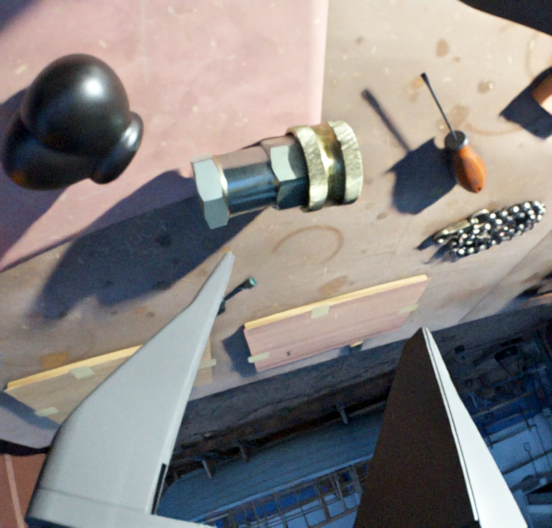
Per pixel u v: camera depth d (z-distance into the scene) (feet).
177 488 17.898
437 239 1.230
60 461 0.184
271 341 1.640
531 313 14.040
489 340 16.472
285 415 15.805
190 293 1.134
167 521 0.194
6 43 0.290
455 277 1.669
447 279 1.666
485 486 0.317
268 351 1.742
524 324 15.613
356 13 0.438
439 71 0.586
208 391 2.117
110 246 0.806
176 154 0.633
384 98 0.638
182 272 1.017
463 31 0.491
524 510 35.494
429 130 0.753
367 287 1.506
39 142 0.377
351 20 0.450
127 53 0.400
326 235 1.076
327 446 15.202
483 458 0.337
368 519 0.438
